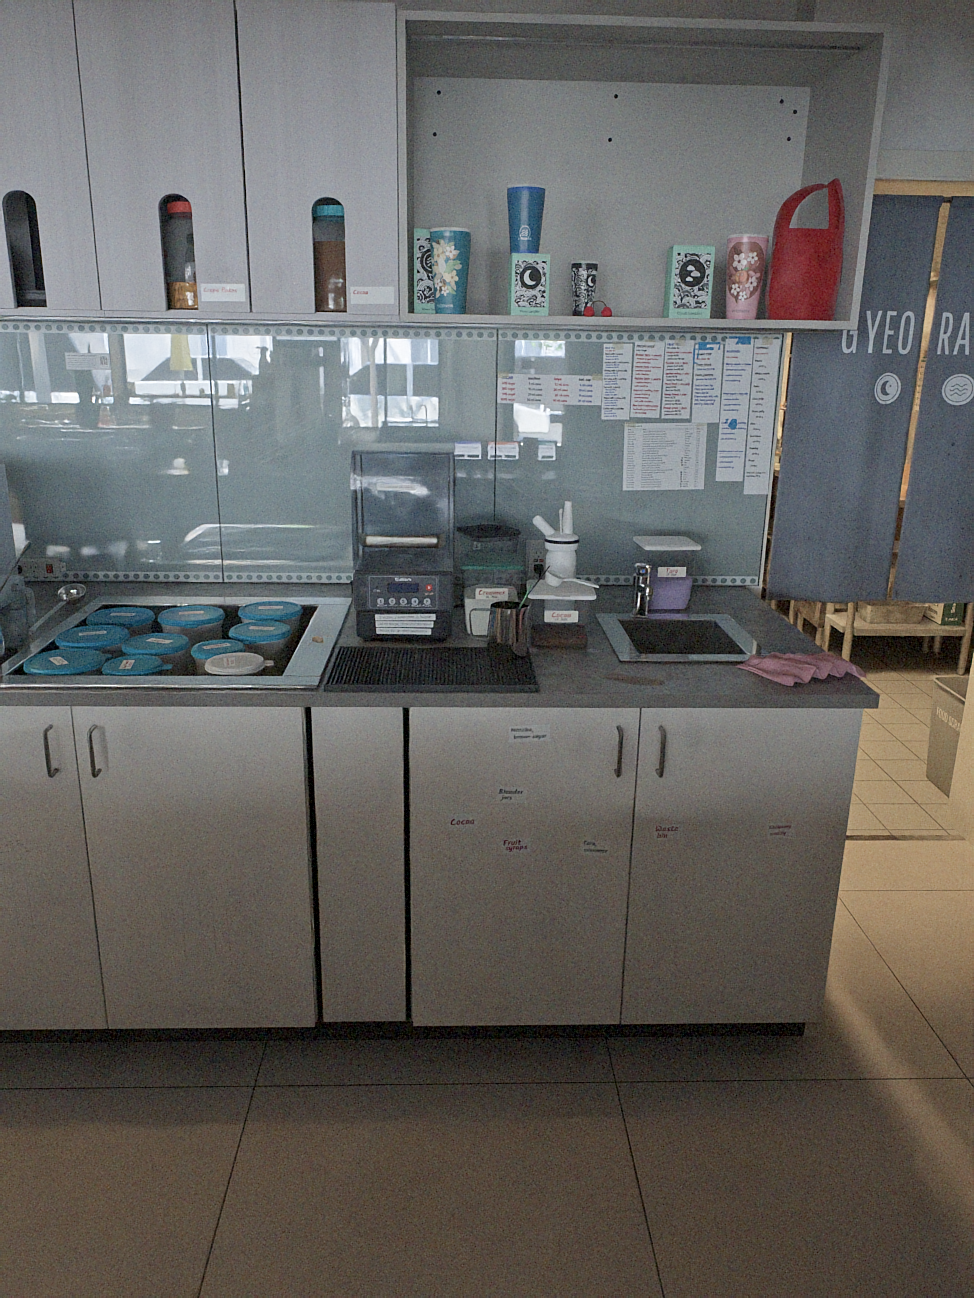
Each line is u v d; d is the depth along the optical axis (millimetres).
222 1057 2232
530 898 2107
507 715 1982
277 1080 2165
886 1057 2266
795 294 2231
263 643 2248
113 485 2725
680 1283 1707
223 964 2129
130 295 2159
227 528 2770
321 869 2092
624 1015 2202
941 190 2732
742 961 2171
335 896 2112
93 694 1913
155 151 2077
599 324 2214
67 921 2086
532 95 2469
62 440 2685
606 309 2254
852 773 2045
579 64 2320
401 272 2168
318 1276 1709
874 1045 2305
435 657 2123
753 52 2207
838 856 2102
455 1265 1734
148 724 1962
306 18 2015
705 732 2007
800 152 2528
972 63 2498
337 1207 1847
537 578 2837
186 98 2050
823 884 2121
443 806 2036
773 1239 1795
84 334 2607
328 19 2017
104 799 2006
